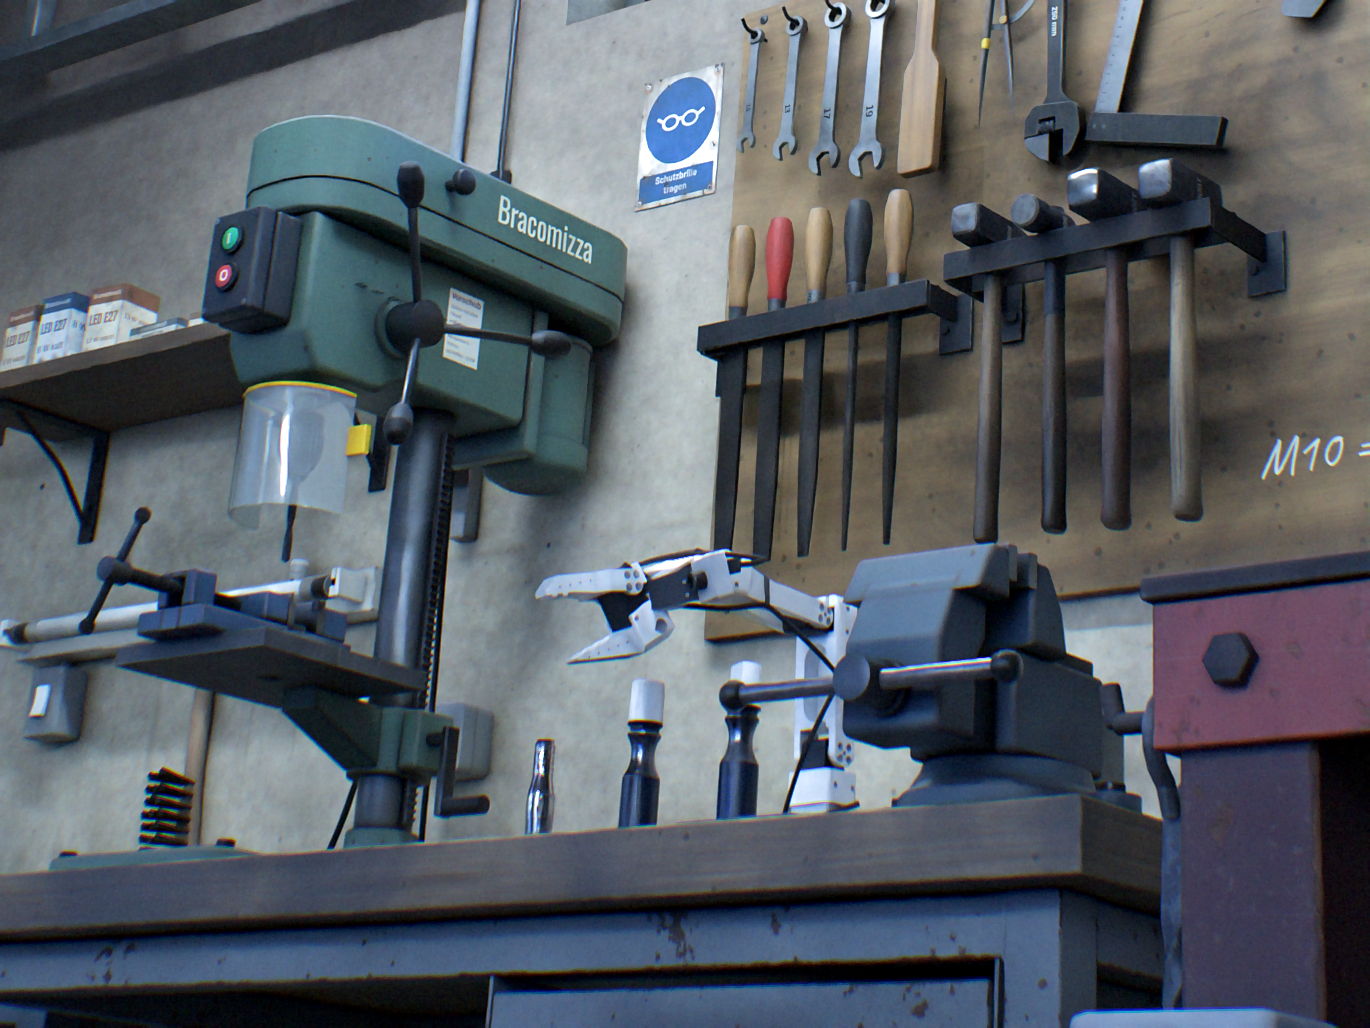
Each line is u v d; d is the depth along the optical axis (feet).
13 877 7.927
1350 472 8.203
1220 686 2.937
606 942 6.681
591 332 10.197
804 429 9.349
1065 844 5.842
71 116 13.196
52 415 11.875
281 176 9.313
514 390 9.739
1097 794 6.057
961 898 6.111
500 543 10.369
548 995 6.732
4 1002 8.267
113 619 11.209
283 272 9.104
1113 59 9.254
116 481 11.949
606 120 10.862
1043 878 5.884
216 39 12.691
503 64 11.371
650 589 7.517
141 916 7.534
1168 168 8.472
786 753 9.185
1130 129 9.075
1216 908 2.868
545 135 11.051
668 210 10.465
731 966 6.432
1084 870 5.809
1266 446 8.412
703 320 10.143
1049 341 8.670
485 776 9.983
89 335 11.718
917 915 6.165
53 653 11.572
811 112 10.107
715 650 9.535
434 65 11.646
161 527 11.644
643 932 6.622
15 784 11.619
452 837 9.974
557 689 9.922
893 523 9.185
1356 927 2.847
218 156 12.353
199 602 8.571
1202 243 8.558
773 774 9.186
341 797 10.397
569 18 11.246
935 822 6.063
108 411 11.811
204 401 11.600
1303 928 2.801
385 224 9.314
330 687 8.903
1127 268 8.660
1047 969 5.907
